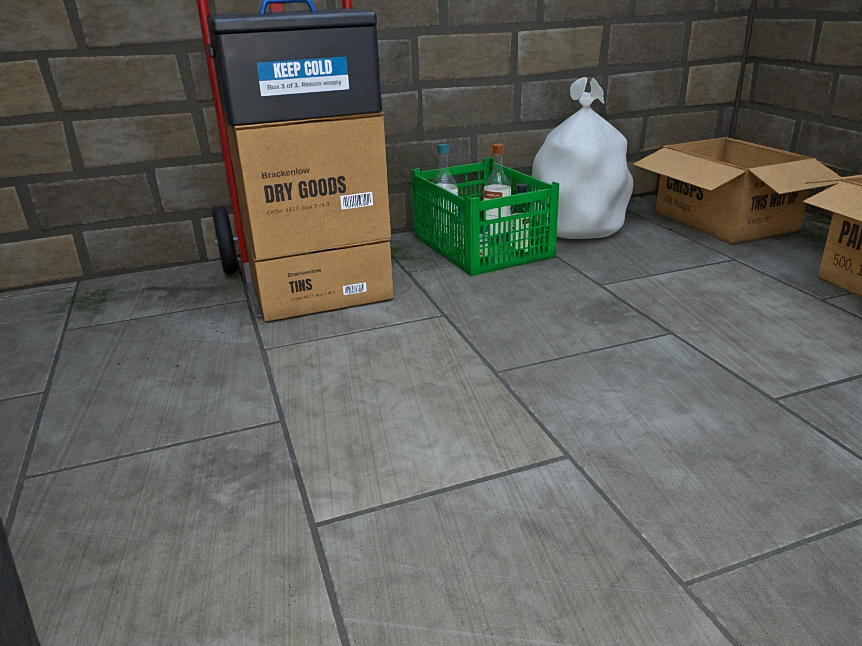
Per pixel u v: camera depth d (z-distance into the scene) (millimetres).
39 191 1889
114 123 1884
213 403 1402
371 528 1062
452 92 2180
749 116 2538
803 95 2301
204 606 939
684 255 2054
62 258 1983
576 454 1211
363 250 1734
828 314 1671
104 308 1846
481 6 2099
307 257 1690
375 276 1778
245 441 1279
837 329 1600
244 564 1005
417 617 909
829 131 2233
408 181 2255
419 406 1366
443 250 2093
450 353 1558
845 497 1090
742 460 1181
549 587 947
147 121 1911
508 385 1428
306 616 918
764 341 1559
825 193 1719
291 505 1117
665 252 2081
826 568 961
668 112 2497
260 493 1146
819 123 2264
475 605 924
